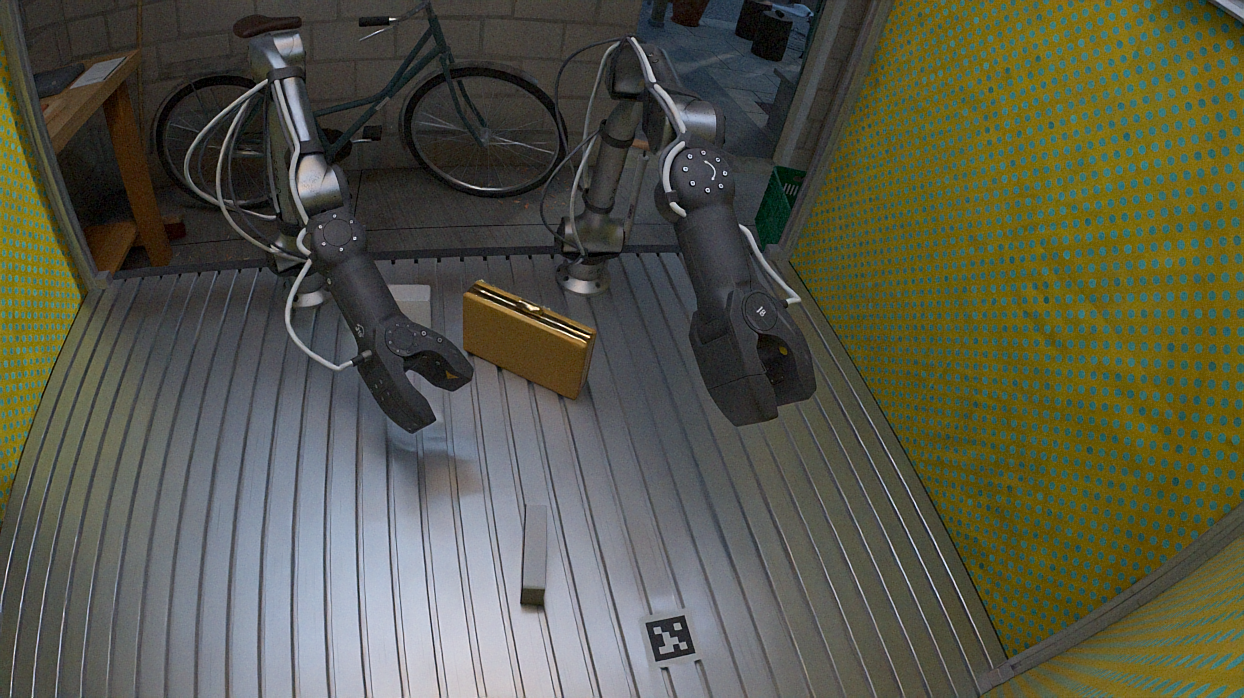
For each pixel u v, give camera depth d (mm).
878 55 959
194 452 755
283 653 589
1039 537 690
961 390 853
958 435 859
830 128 1097
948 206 853
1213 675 117
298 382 870
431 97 2482
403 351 658
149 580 596
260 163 2451
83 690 465
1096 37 533
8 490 591
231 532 678
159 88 2006
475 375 948
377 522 741
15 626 471
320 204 662
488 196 2607
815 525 852
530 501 809
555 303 1094
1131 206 536
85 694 467
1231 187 395
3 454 592
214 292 964
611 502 830
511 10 2280
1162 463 505
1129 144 524
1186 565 436
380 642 631
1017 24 653
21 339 668
